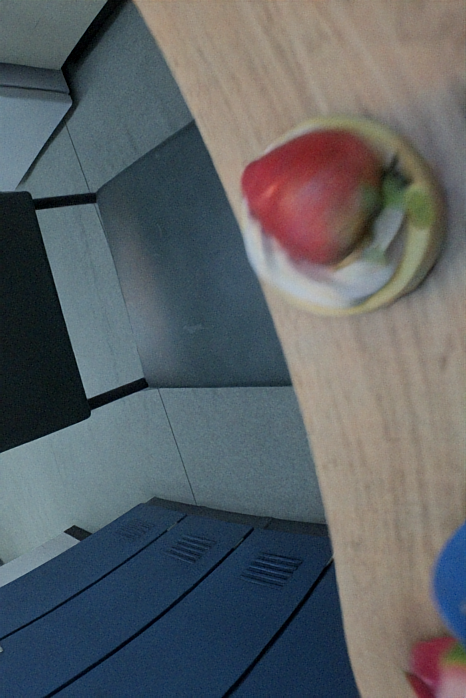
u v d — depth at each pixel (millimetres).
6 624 912
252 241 130
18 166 1636
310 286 118
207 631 694
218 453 1240
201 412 1260
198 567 964
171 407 1378
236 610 731
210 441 1257
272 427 1040
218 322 528
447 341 118
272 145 112
